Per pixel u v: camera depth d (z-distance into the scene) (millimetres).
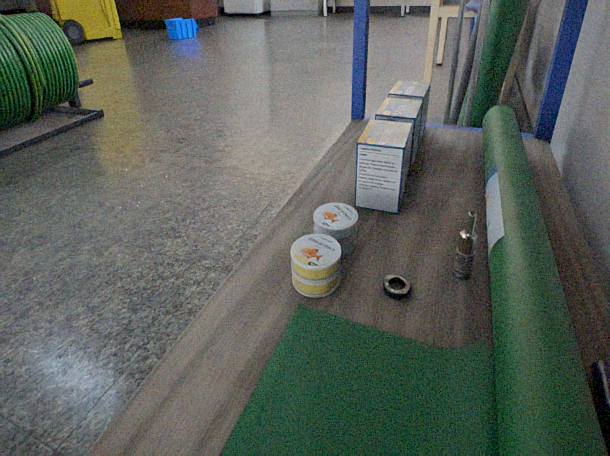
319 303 473
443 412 343
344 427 338
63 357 694
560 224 591
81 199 1189
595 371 364
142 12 4806
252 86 2261
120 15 4994
